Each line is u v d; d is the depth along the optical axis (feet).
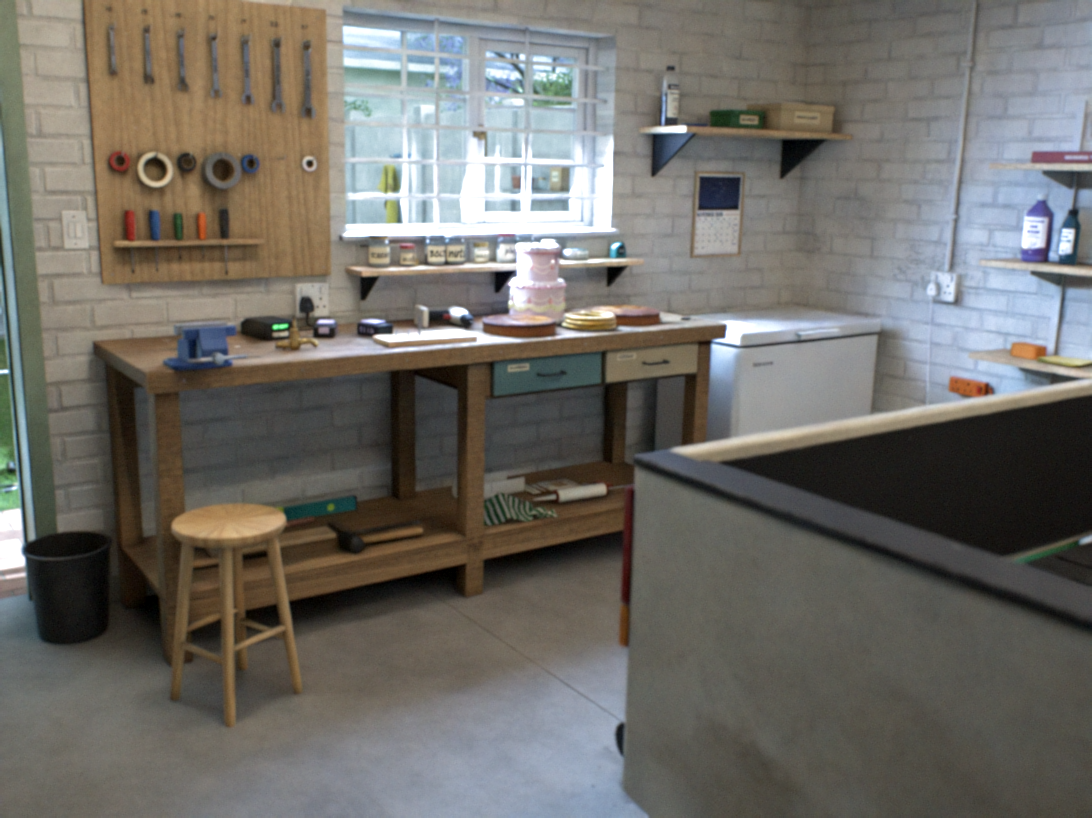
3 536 14.121
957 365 14.921
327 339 11.817
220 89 11.559
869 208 15.856
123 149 11.181
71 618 10.970
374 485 13.679
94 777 8.681
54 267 11.093
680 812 5.952
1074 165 12.480
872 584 4.687
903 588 4.553
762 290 16.893
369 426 13.479
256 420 12.632
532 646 11.215
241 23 11.604
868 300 16.044
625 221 15.121
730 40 15.563
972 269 14.576
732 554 5.393
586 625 11.757
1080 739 3.968
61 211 11.011
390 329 12.082
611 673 10.653
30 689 10.090
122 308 11.547
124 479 11.611
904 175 15.302
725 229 16.177
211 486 12.478
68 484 11.581
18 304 10.936
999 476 7.866
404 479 13.566
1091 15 12.918
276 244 12.288
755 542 5.250
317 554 11.647
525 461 14.941
